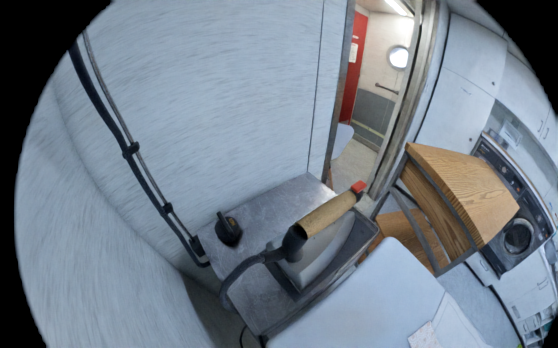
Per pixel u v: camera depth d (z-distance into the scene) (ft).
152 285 0.849
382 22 3.216
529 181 1.245
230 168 1.292
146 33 0.262
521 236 2.084
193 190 1.181
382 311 0.930
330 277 1.126
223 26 0.496
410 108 3.016
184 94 0.689
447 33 1.314
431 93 3.009
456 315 0.814
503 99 1.306
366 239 1.297
